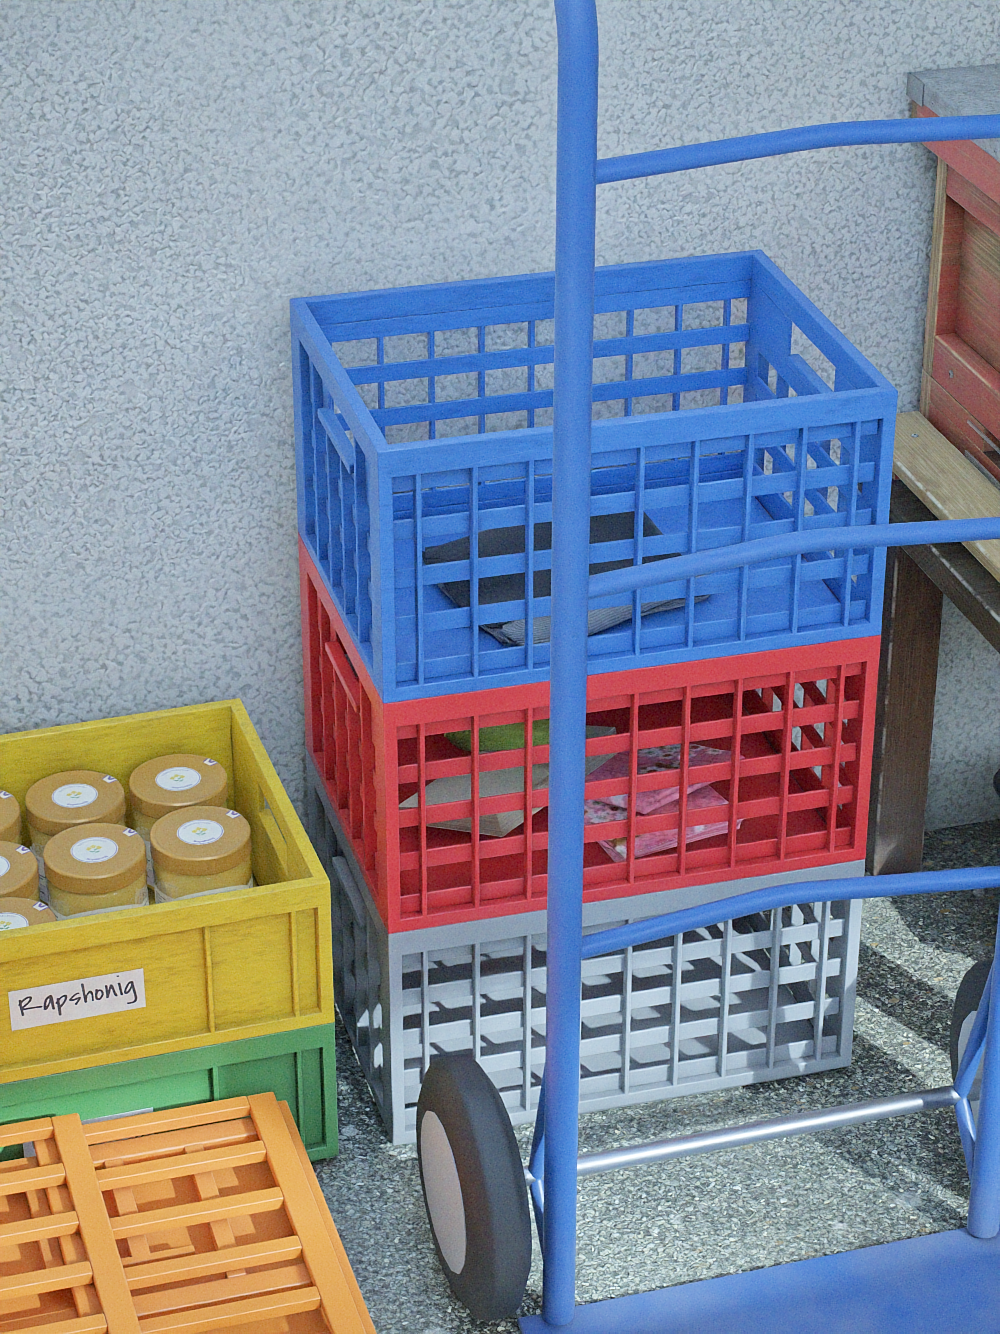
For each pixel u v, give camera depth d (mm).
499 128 2437
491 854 2364
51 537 2493
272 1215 2290
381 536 2195
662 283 2486
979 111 2424
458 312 2448
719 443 2244
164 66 2332
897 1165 2463
